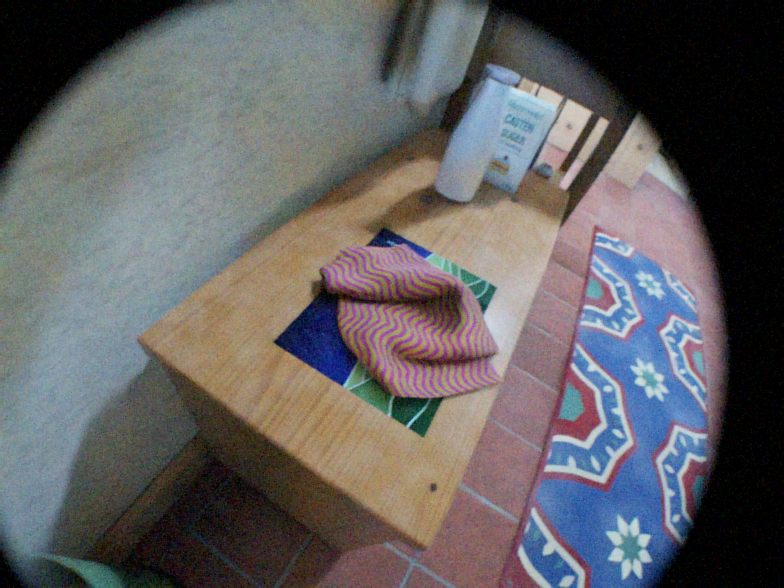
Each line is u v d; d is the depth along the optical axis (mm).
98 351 325
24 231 204
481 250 484
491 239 503
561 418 892
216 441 549
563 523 738
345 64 395
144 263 319
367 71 443
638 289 1288
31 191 193
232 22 239
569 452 839
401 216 499
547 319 1100
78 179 219
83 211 237
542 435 863
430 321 386
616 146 594
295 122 387
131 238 290
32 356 260
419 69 423
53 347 275
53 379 291
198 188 324
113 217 262
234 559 624
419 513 280
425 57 404
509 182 576
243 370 328
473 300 376
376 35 406
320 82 379
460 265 458
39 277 232
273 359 339
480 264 466
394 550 675
